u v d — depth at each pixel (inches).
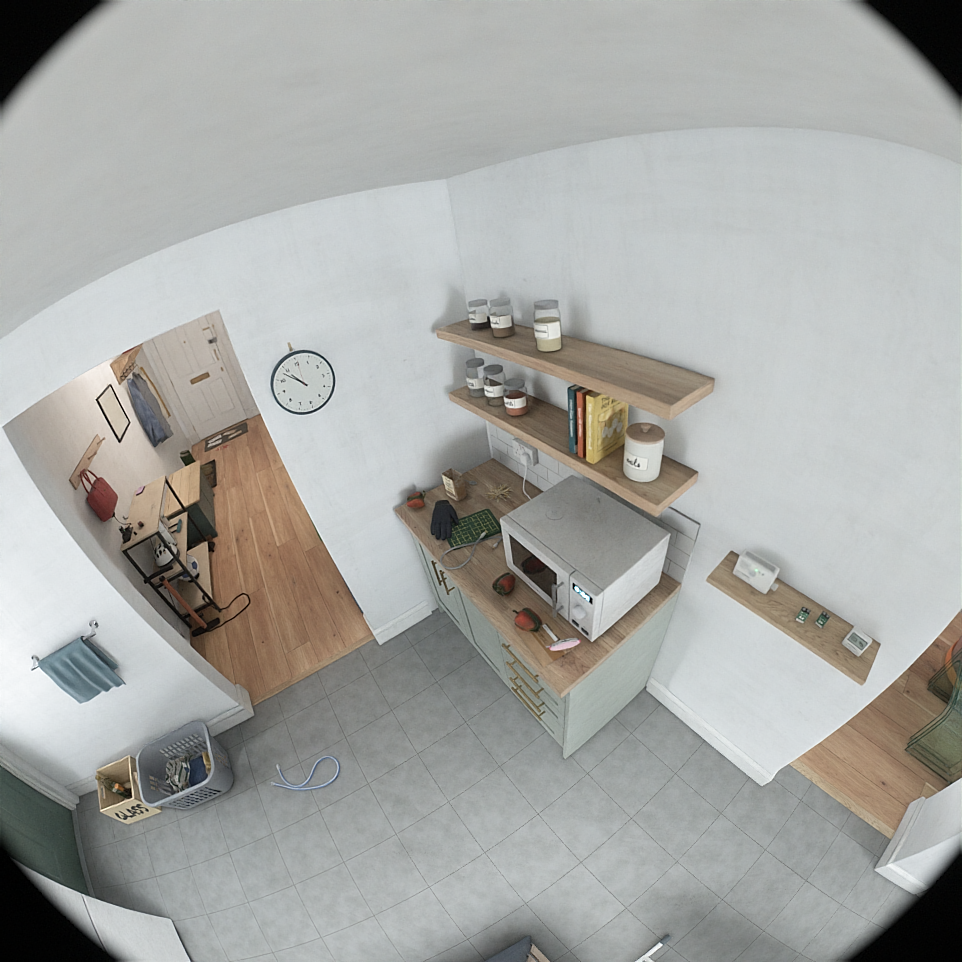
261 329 50.95
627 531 49.17
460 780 64.29
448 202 57.88
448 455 80.88
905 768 40.11
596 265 42.32
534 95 17.33
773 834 43.32
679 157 27.80
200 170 16.30
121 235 21.53
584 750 65.83
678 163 28.23
